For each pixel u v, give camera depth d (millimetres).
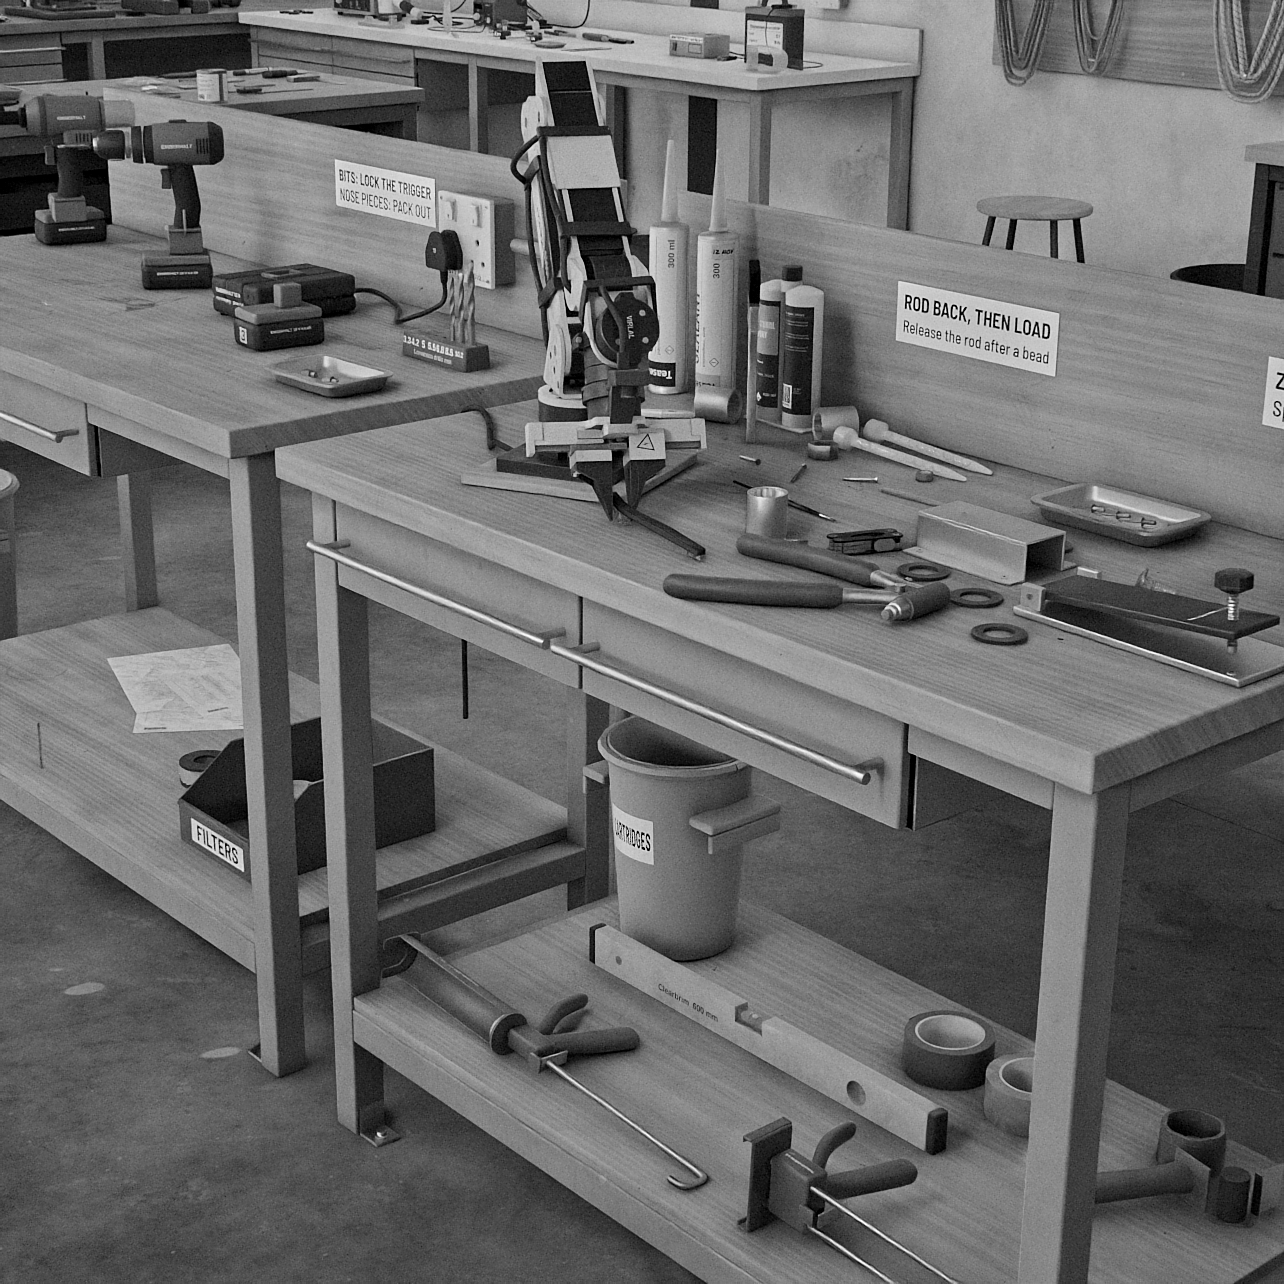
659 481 2522
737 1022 2760
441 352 3058
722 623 2116
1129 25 6317
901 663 1998
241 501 2817
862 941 3463
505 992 2888
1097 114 6486
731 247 2797
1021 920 3534
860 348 2749
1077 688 1944
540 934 3039
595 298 2353
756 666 2147
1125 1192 2426
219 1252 2701
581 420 2499
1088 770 1814
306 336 3164
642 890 2943
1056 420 2542
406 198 3393
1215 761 1961
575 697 3277
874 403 2750
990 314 2581
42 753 3610
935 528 2286
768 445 2690
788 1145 2398
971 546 2254
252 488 2801
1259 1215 2425
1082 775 1820
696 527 2376
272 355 3117
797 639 2054
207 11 8469
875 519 2409
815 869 3699
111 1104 3009
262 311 3139
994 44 6690
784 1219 2381
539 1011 2843
